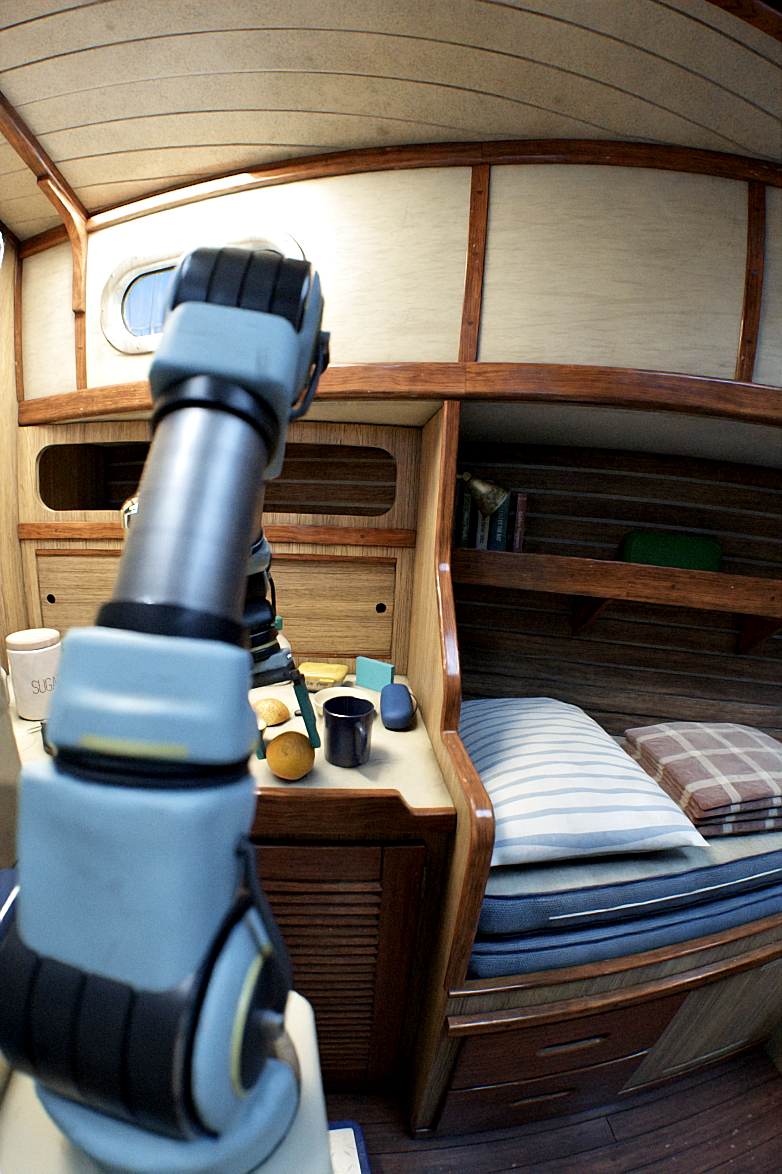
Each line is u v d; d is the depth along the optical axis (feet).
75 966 0.449
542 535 3.567
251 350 0.738
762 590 2.552
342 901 1.970
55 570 3.133
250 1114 0.492
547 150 1.687
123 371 2.639
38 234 2.317
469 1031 1.743
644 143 1.537
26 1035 0.393
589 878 1.882
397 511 3.228
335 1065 2.371
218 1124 0.420
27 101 1.241
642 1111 2.199
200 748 0.540
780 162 1.332
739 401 1.857
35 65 1.042
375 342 2.313
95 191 2.037
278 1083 0.557
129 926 0.458
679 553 2.870
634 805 1.971
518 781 2.118
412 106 1.585
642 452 3.206
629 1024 1.913
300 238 2.159
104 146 1.694
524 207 1.876
